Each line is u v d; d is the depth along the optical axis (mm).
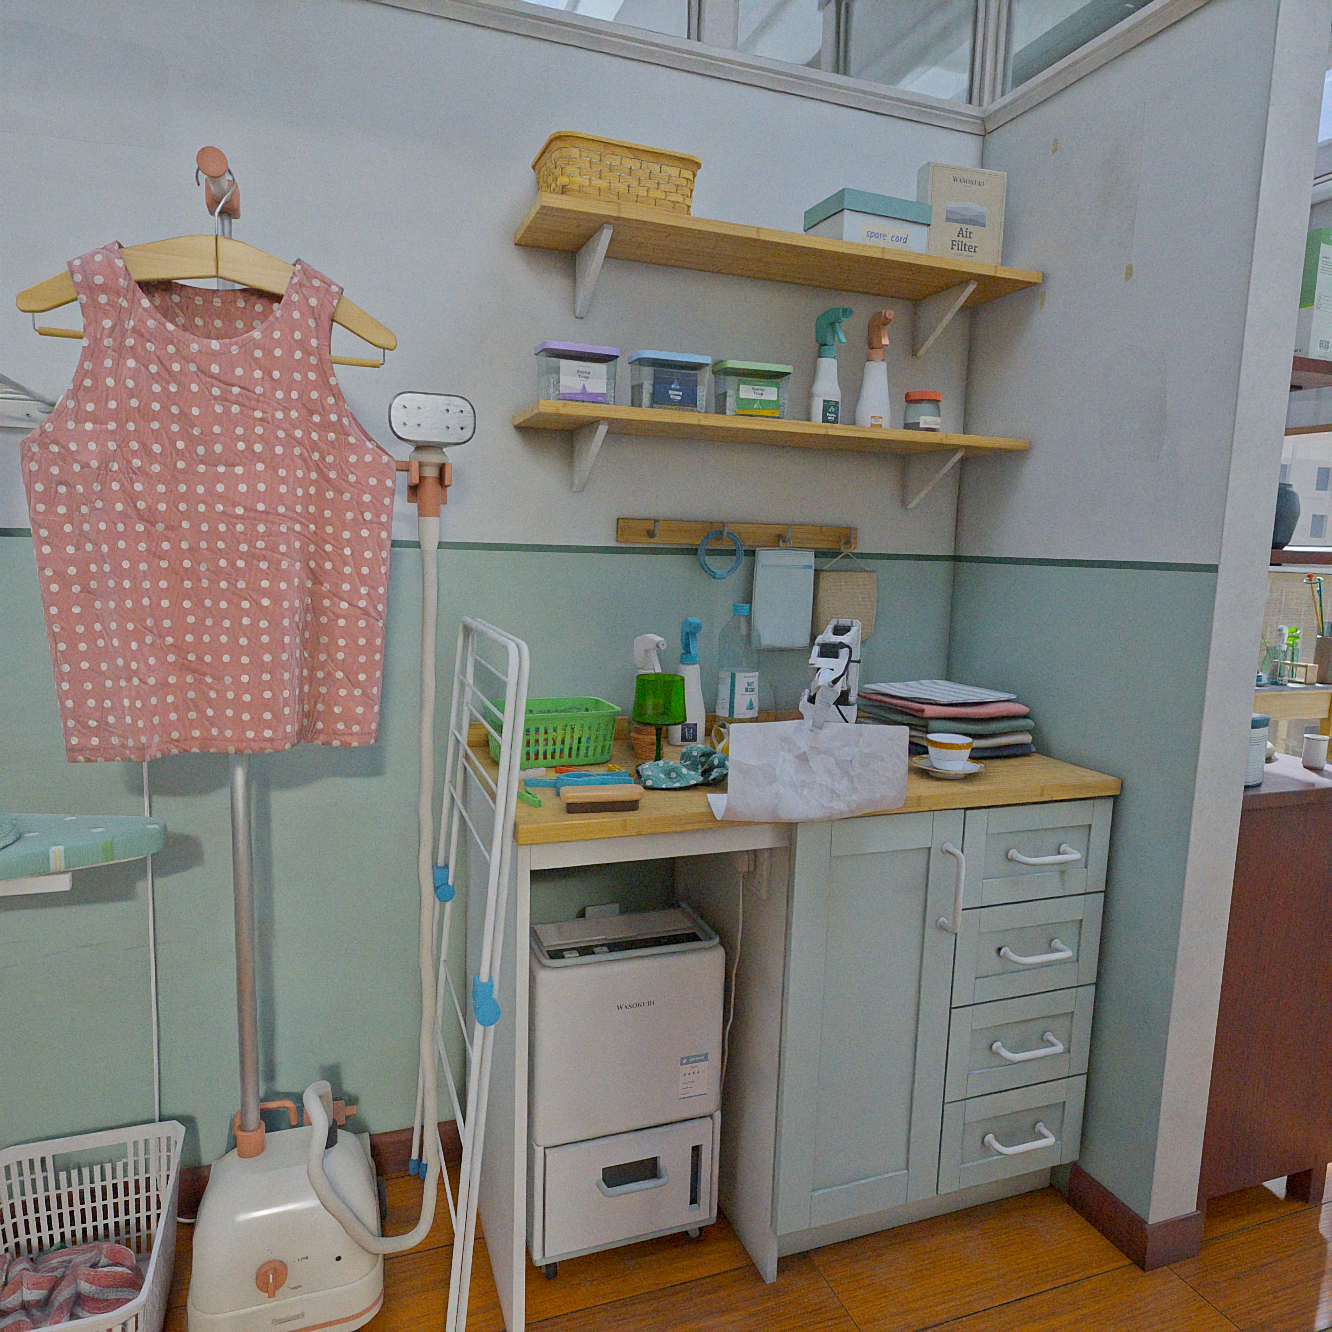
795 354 1834
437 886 1688
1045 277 1761
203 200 1455
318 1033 1688
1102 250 1633
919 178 1782
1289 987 1640
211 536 1159
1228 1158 1644
